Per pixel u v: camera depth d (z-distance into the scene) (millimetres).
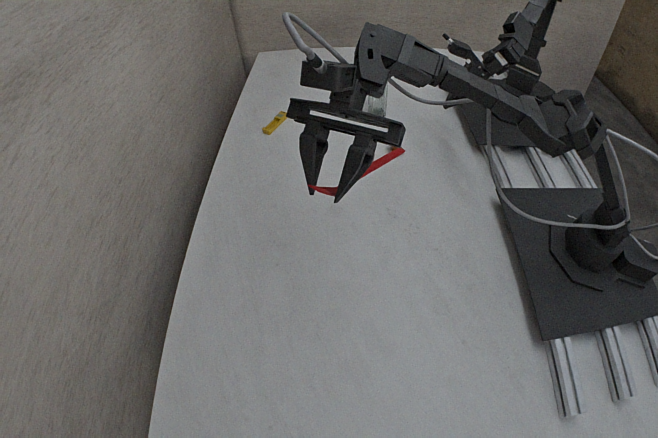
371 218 755
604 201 500
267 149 922
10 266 377
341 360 559
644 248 515
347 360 558
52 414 401
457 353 551
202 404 507
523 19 592
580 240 562
